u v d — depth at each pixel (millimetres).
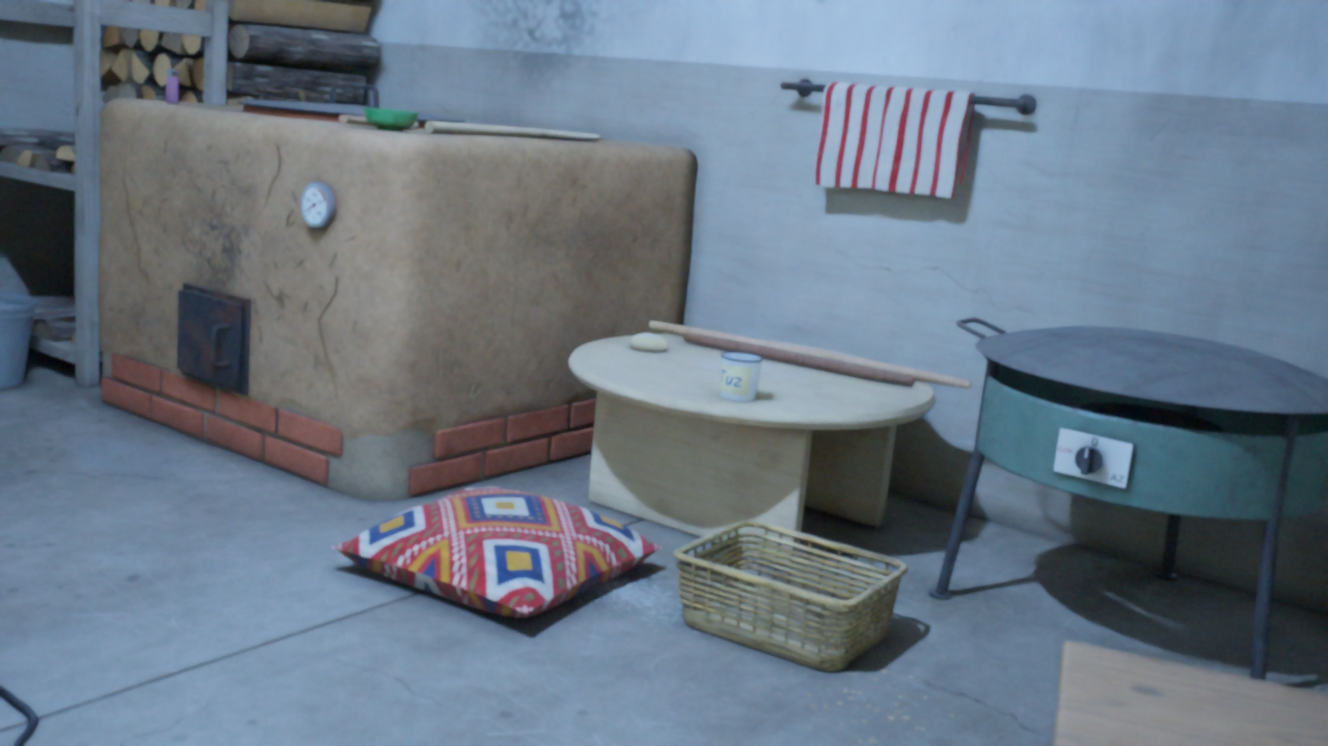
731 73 2985
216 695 1654
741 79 2971
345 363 2451
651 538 2406
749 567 2177
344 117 2448
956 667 1952
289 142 2478
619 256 2884
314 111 2618
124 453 2630
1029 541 2597
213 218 2650
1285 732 1137
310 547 2203
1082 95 2509
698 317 3116
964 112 2577
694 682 1818
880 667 1926
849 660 1913
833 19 2814
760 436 2322
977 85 2634
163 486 2448
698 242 3093
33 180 3153
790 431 2283
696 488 2421
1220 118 2364
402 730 1608
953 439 2751
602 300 2867
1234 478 1881
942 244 2718
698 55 3035
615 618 2018
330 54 3464
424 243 2405
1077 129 2522
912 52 2712
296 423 2556
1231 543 2433
